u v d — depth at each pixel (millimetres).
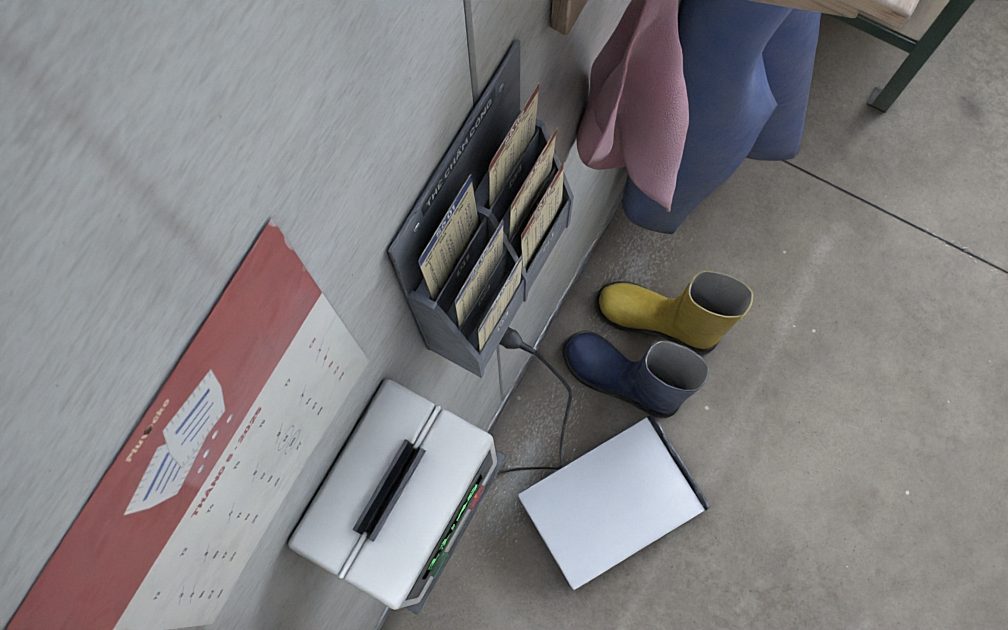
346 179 652
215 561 802
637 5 1026
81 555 558
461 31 717
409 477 1002
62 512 513
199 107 440
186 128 438
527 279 1099
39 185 364
